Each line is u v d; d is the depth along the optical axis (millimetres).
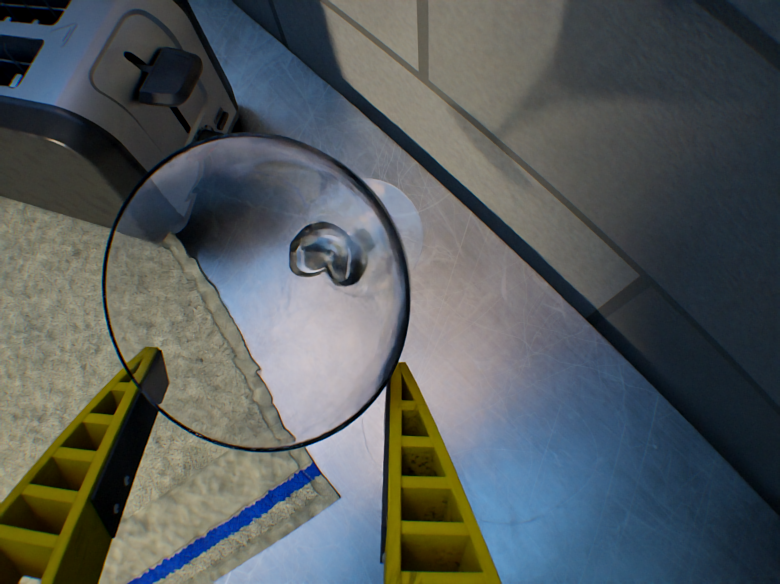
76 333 467
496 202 460
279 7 503
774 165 202
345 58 478
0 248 492
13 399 456
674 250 306
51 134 321
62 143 325
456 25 312
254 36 536
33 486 127
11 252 490
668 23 195
